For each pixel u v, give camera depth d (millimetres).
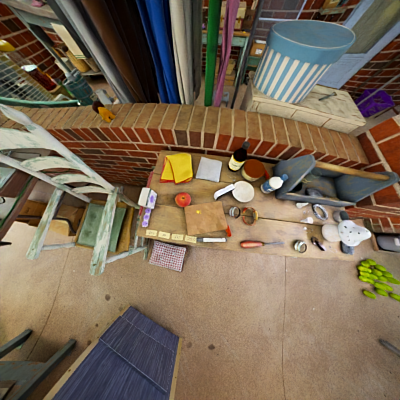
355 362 818
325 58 272
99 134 502
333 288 989
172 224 448
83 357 465
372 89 1725
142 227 443
